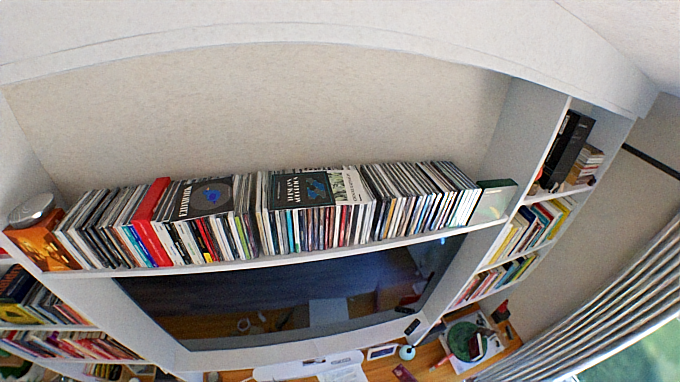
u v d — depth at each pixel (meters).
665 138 0.556
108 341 0.551
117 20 0.160
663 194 0.582
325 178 0.499
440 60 0.498
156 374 0.833
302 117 0.506
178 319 0.661
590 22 0.275
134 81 0.348
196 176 0.512
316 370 1.136
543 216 0.867
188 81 0.388
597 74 0.373
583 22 0.290
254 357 0.915
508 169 0.638
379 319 1.032
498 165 0.676
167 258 0.404
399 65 0.486
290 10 0.213
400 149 0.626
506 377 1.351
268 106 0.470
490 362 1.222
